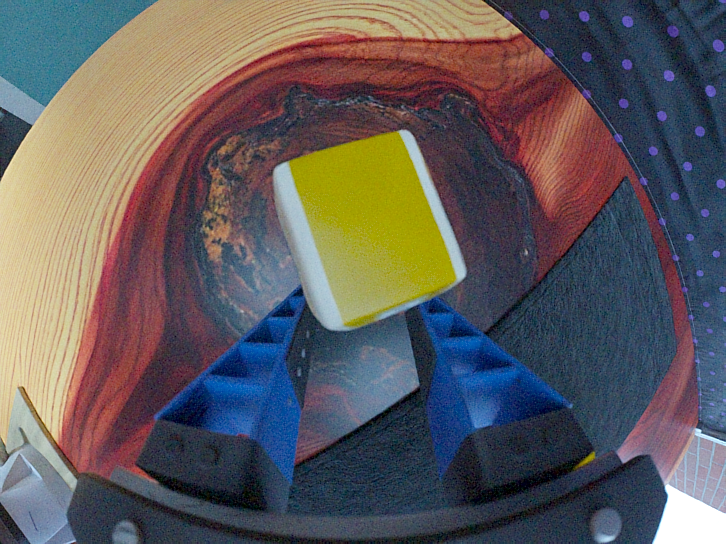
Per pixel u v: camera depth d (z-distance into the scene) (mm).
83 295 126
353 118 160
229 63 151
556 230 175
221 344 140
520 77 184
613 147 197
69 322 121
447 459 52
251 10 156
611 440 171
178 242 141
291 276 149
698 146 111
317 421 144
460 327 81
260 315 145
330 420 146
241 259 146
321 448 143
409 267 54
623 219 185
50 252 121
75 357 120
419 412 149
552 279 167
